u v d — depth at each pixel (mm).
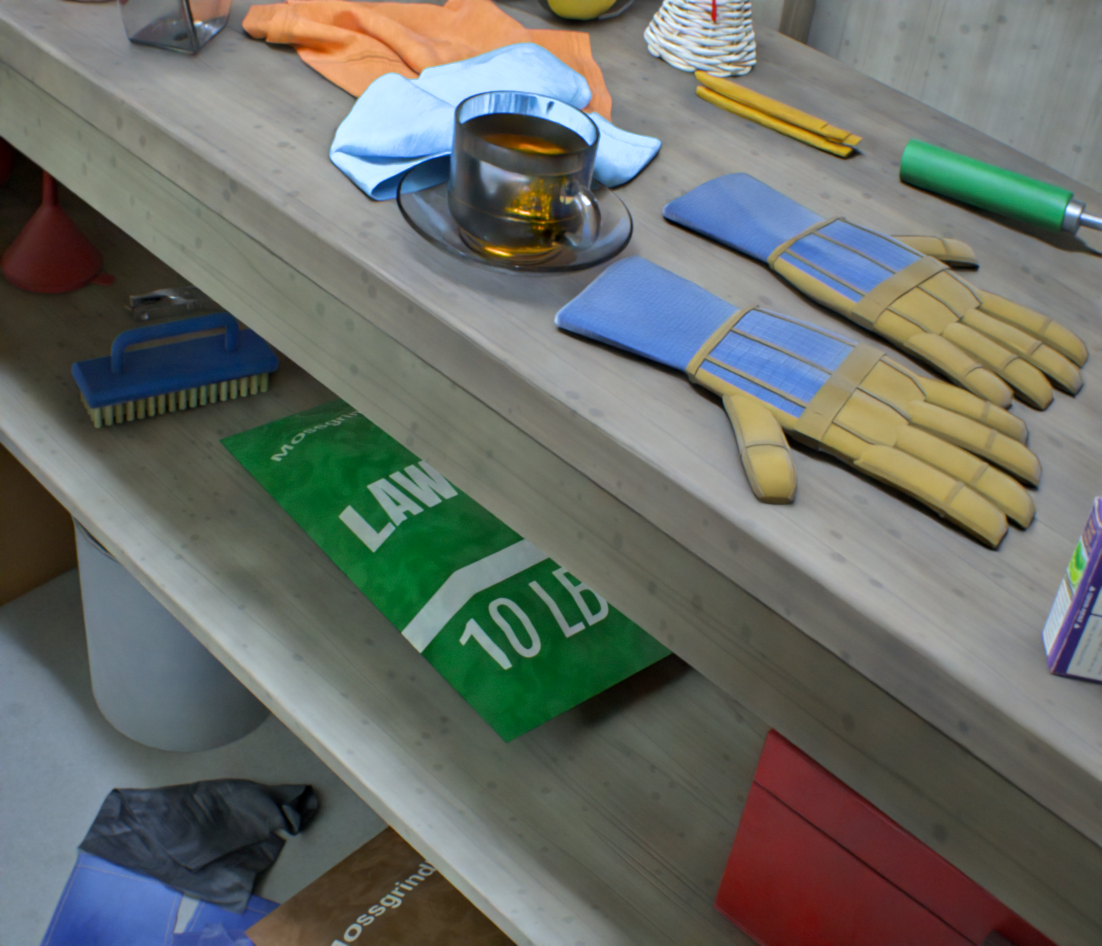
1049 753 618
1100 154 1139
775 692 748
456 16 1121
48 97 1062
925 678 653
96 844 1587
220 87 988
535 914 1063
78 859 1569
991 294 895
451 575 1208
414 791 1136
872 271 879
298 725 1178
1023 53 1156
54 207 1592
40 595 1875
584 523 807
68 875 1553
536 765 1176
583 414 752
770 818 1019
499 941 1419
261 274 942
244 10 1103
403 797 1130
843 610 674
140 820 1619
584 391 764
